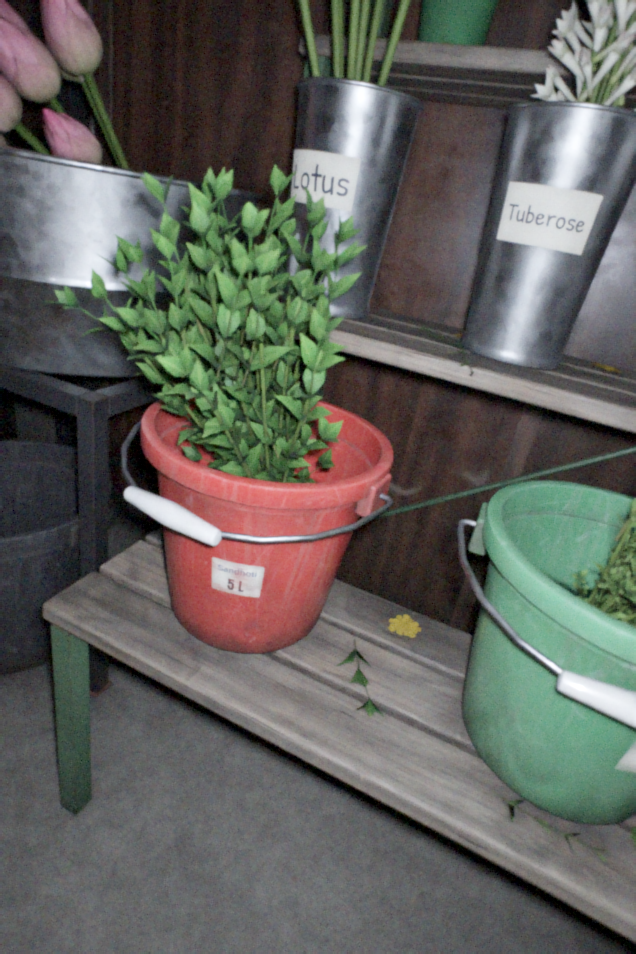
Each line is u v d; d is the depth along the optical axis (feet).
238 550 1.436
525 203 1.522
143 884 1.936
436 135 2.566
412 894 2.052
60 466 2.972
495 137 2.472
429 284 2.800
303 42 2.041
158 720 2.533
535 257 1.559
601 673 1.106
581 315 2.562
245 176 3.011
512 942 1.971
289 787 2.348
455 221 2.654
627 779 1.222
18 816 2.066
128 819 2.120
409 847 2.204
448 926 1.979
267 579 1.494
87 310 2.050
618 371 1.874
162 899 1.905
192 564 1.524
